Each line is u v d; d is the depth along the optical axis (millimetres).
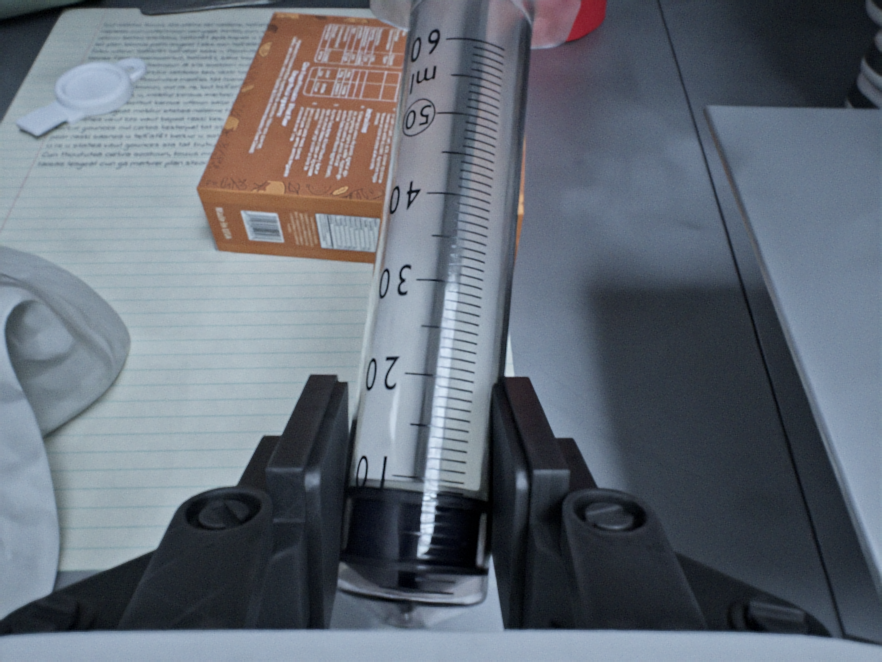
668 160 334
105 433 240
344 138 281
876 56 316
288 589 87
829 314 155
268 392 251
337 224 271
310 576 96
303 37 324
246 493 89
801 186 181
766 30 406
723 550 221
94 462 233
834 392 143
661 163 333
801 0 428
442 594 110
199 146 331
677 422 248
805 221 173
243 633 55
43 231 296
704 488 233
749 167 185
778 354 267
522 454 98
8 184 313
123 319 269
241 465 234
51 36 385
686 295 284
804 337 151
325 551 99
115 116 344
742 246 301
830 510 230
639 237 303
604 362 263
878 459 134
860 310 156
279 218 271
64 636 54
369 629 204
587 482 104
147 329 267
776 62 386
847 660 53
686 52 390
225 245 287
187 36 387
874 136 194
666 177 327
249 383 253
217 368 257
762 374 261
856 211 176
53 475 230
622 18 410
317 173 268
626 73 377
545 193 318
